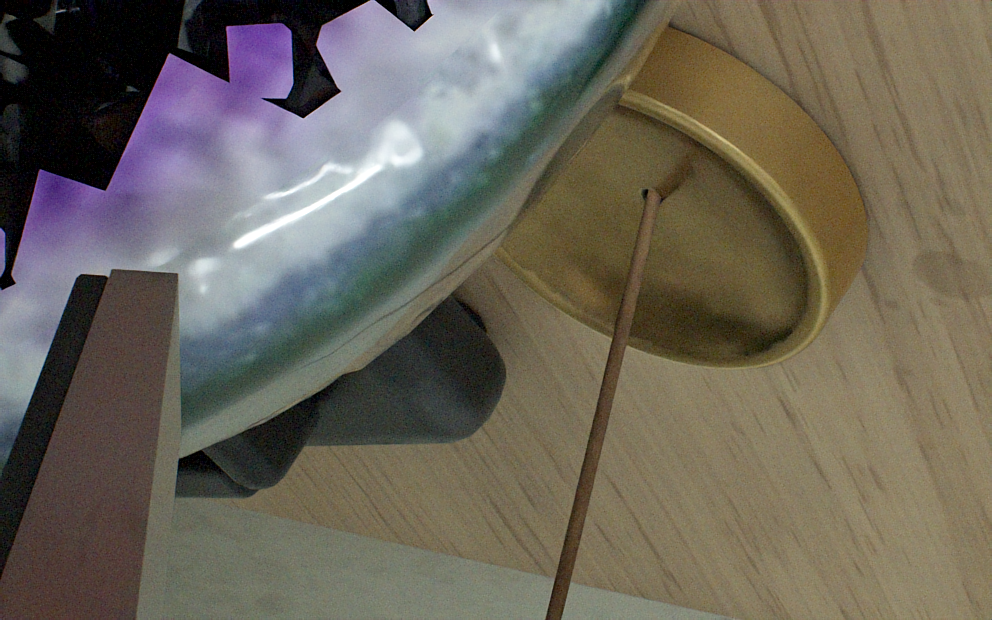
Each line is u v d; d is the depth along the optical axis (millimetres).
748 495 311
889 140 226
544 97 148
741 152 222
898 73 216
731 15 221
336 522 403
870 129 226
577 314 266
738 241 245
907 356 259
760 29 221
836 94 224
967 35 207
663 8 158
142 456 92
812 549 315
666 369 291
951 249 237
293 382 151
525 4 146
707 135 221
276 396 152
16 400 140
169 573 442
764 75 227
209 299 141
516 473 344
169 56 141
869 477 289
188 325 141
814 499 302
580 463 329
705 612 355
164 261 140
